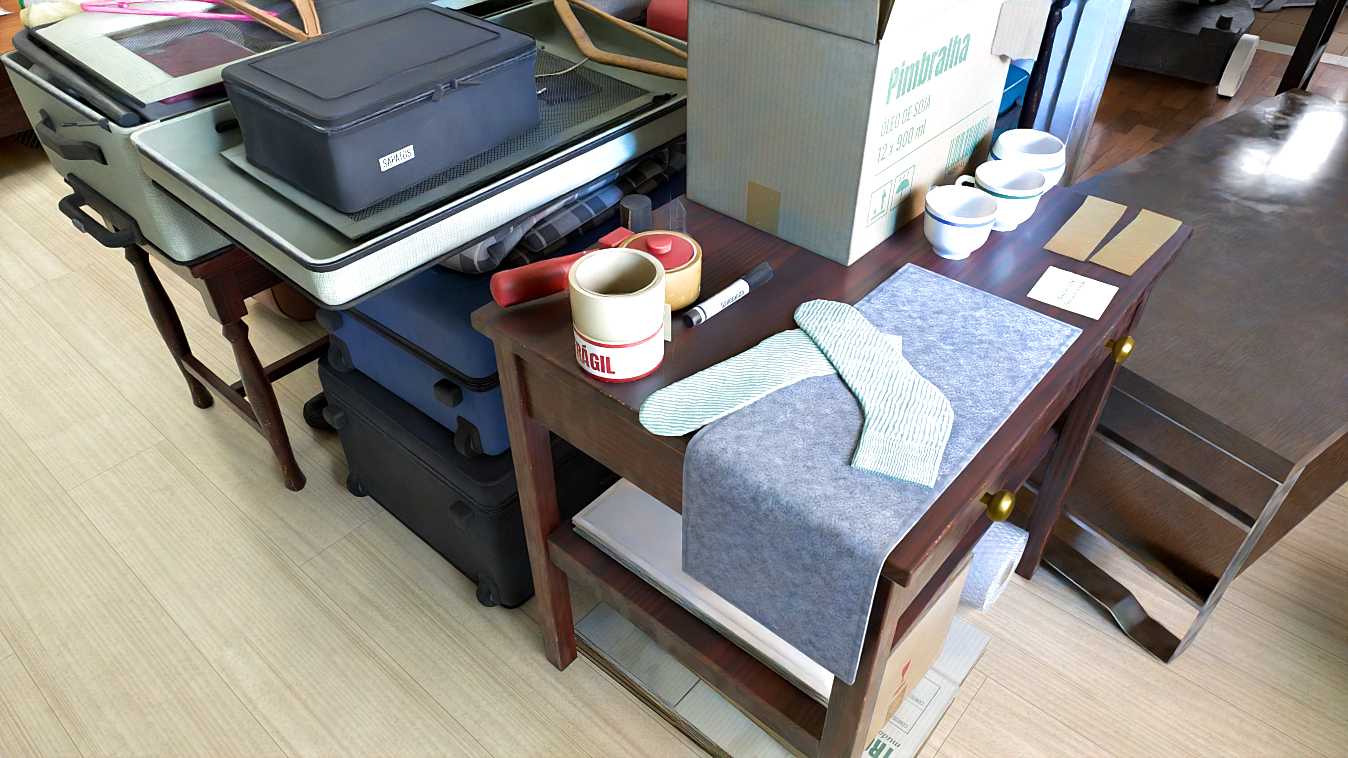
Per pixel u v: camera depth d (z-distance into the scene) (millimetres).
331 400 1502
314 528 1585
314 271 935
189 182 1052
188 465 1712
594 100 1395
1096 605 1442
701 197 1127
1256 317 1302
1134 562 1327
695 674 1305
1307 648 1377
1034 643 1389
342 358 1415
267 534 1576
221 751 1265
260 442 1760
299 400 1858
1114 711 1299
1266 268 1403
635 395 846
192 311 2113
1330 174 1649
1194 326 1286
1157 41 3049
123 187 1266
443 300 1167
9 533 1583
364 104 1026
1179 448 1491
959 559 1124
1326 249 1446
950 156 1103
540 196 1127
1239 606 1438
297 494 1650
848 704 854
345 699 1326
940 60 969
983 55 1047
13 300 2157
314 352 1771
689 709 1264
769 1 914
